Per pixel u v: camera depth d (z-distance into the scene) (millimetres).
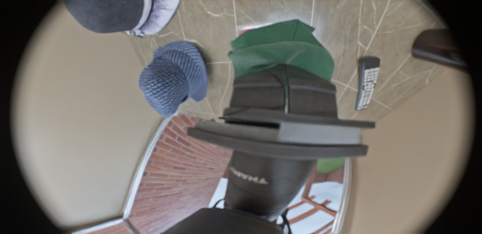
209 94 310
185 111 481
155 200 251
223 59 185
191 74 189
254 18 77
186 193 691
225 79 240
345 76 113
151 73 117
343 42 55
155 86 118
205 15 71
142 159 273
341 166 4227
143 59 182
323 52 81
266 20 77
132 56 140
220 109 372
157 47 142
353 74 96
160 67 133
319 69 104
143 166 254
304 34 76
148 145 339
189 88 223
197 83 228
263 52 95
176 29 96
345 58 80
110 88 110
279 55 89
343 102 172
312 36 75
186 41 136
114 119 151
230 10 62
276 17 66
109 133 123
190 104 400
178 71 160
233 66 188
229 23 93
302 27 63
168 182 498
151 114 371
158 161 476
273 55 91
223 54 172
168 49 147
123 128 197
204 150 1195
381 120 107
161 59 142
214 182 1602
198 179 1024
